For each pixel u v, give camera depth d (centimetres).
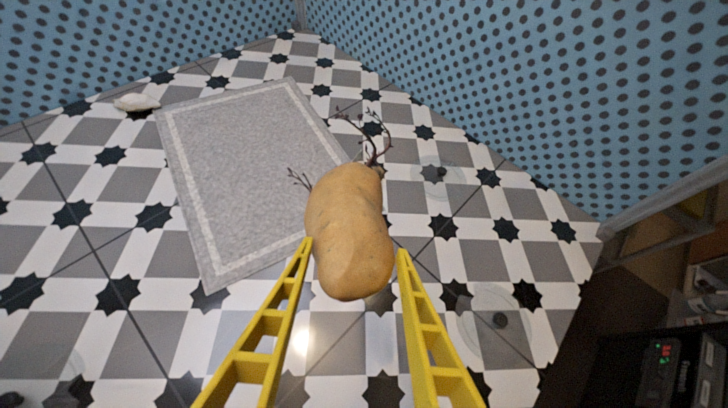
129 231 53.4
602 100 53.9
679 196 51.9
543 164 70.7
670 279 167.5
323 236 11.8
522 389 46.6
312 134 73.3
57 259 48.9
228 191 60.6
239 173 63.6
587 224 68.2
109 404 39.1
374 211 13.5
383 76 92.0
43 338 42.3
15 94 61.2
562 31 52.0
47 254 49.2
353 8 83.8
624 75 49.4
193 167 63.0
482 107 73.3
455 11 63.6
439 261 57.9
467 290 55.2
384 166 70.6
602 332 144.3
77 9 59.9
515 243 62.6
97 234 52.3
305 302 50.2
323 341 47.1
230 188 61.1
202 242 53.6
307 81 86.3
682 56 43.0
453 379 7.6
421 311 10.3
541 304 55.4
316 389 43.2
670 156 51.5
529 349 50.3
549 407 122.6
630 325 148.2
